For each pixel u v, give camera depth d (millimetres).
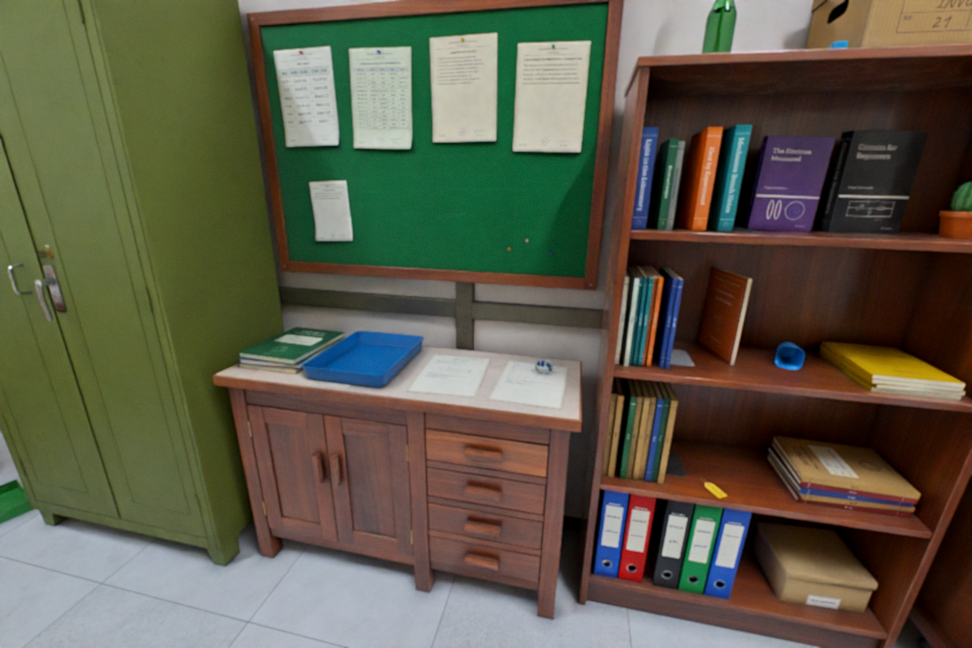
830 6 965
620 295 1069
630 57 1211
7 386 1454
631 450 1247
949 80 961
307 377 1289
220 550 1472
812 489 1165
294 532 1490
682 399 1436
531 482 1211
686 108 1181
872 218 1057
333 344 1530
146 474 1434
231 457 1488
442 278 1486
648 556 1438
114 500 1513
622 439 1289
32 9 1007
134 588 1428
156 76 1121
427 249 1474
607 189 1329
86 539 1621
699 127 1188
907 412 1199
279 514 1478
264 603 1387
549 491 1204
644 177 1024
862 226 1064
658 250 1309
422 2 1239
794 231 1091
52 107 1077
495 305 1499
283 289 1668
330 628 1312
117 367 1309
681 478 1280
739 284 1143
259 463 1423
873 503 1142
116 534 1647
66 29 1004
